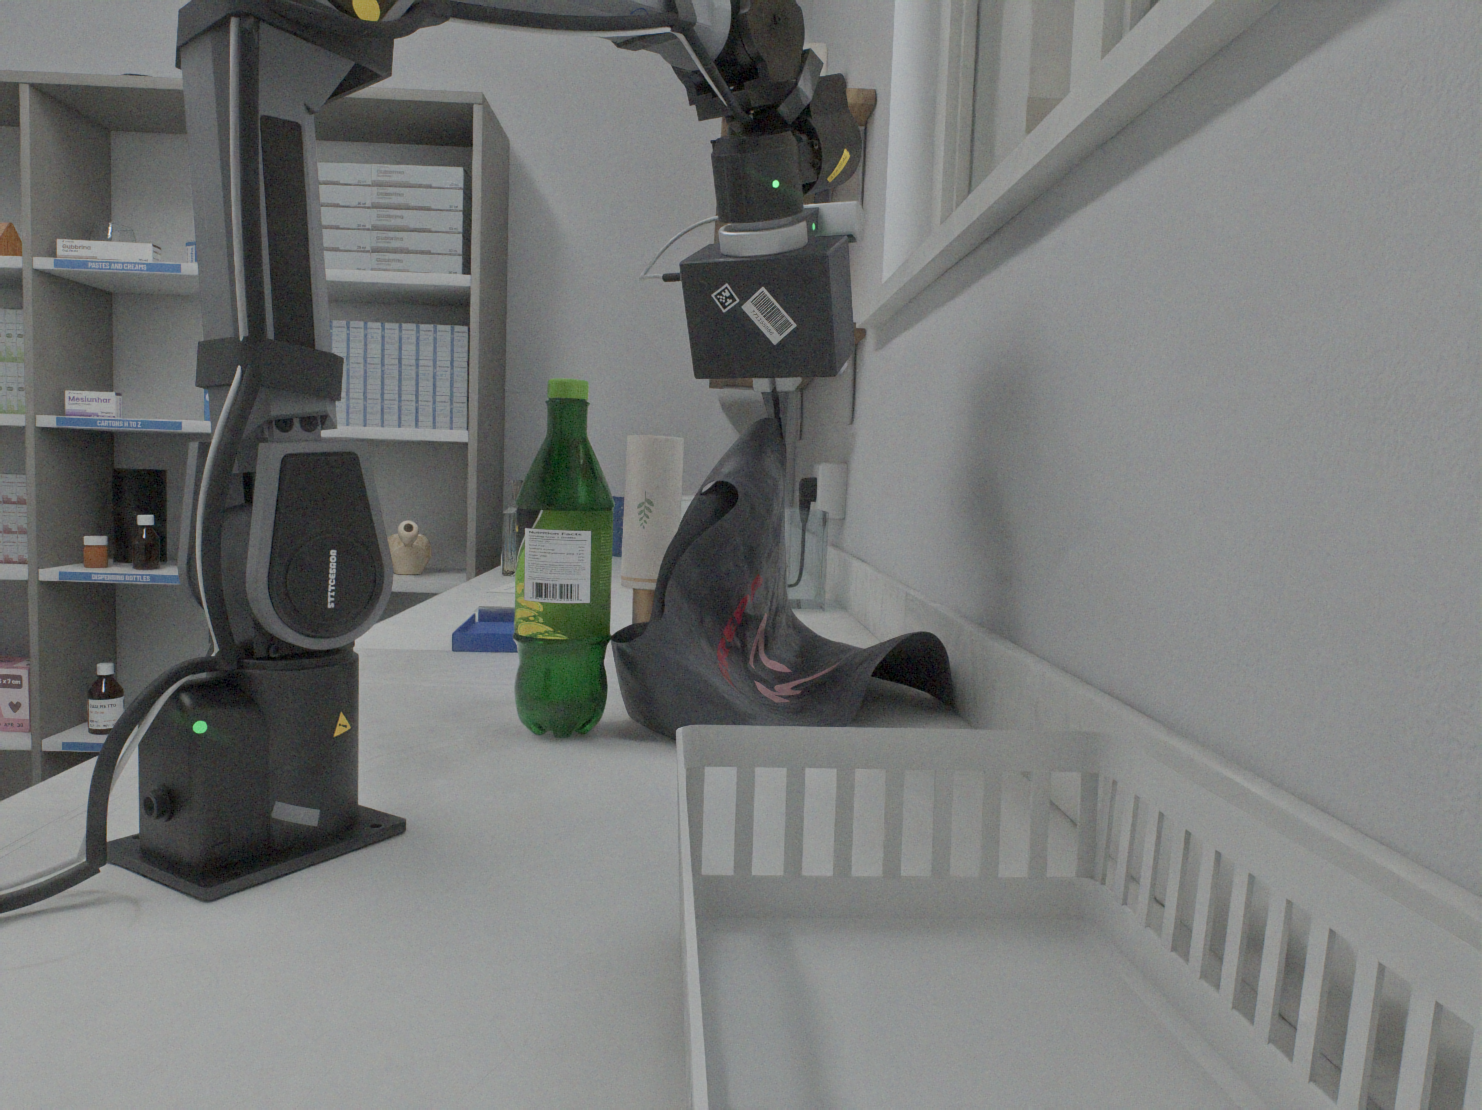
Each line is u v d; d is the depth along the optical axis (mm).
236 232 401
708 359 720
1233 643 406
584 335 2262
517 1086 287
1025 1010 335
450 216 1989
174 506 2240
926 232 1235
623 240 2248
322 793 447
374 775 566
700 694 642
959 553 833
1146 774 362
